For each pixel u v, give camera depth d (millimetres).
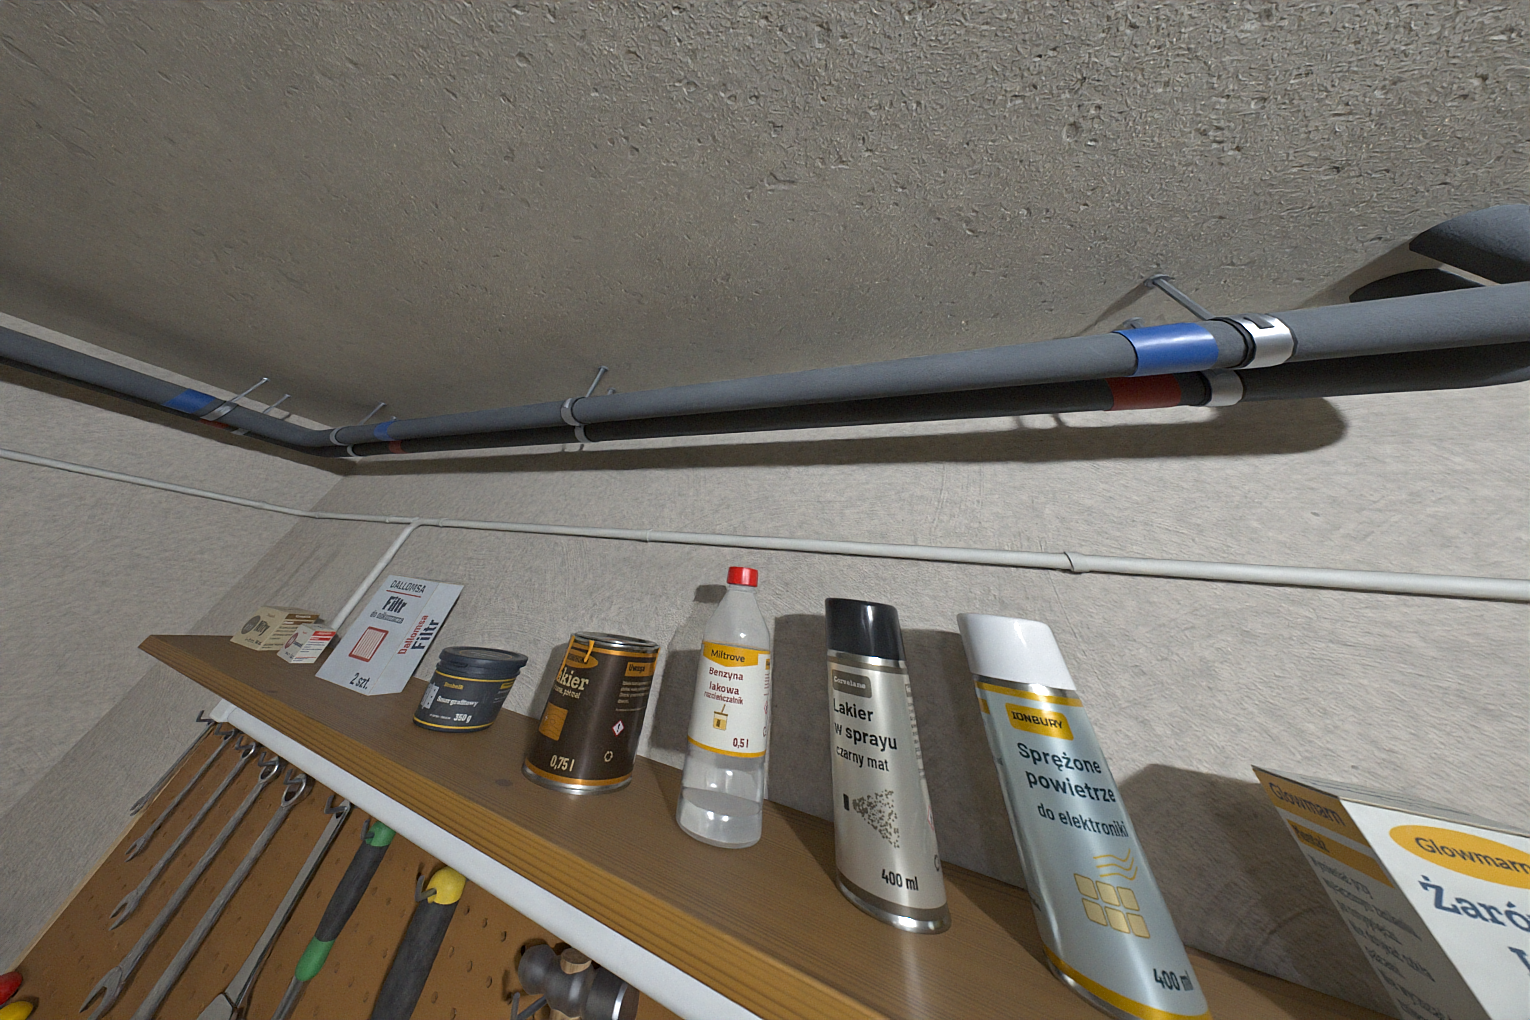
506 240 442
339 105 333
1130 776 293
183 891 428
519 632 571
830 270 421
